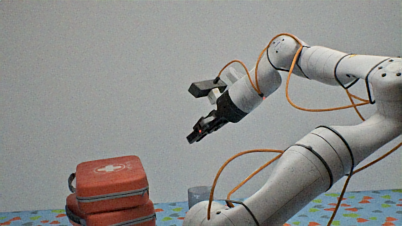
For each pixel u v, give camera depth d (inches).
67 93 86.60
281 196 39.19
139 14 85.53
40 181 88.15
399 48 87.75
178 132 88.04
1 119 86.70
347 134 41.80
